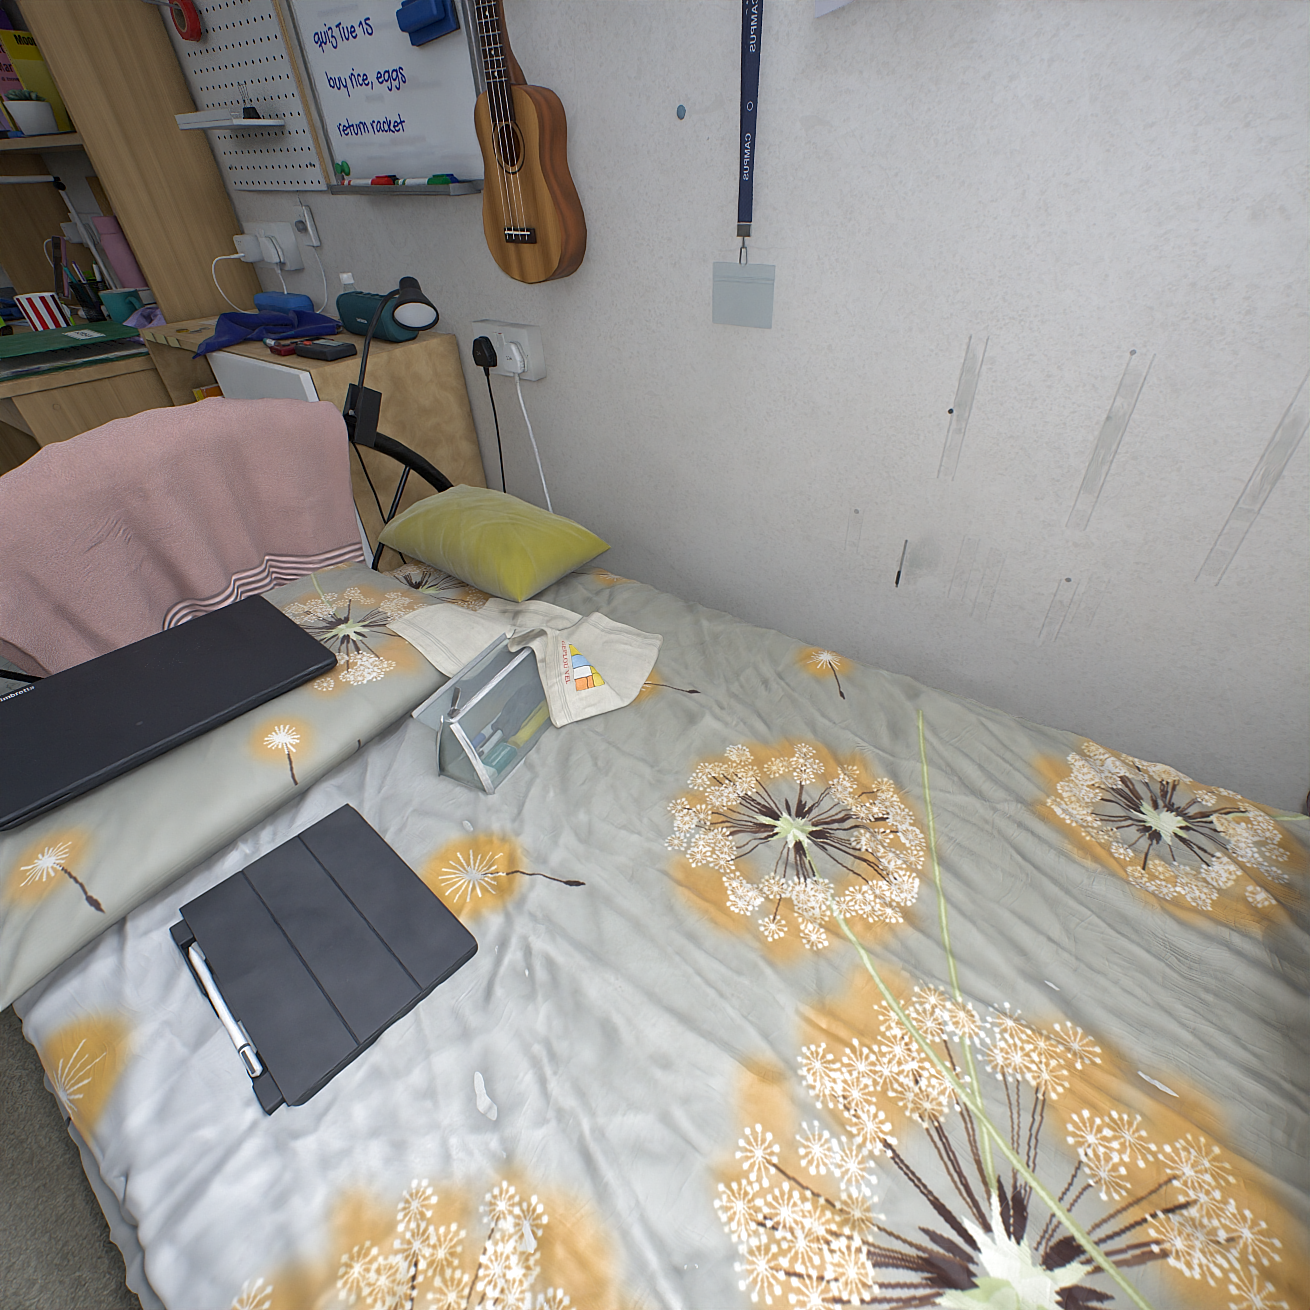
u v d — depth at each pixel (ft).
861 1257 1.444
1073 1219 1.485
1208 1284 1.400
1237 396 2.227
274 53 3.934
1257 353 2.148
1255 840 2.230
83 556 2.865
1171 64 1.955
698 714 2.826
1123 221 2.176
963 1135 1.615
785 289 2.922
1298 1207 1.494
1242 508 2.369
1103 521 2.645
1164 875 2.149
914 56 2.278
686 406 3.542
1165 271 2.177
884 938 2.011
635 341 3.526
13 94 4.863
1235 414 2.253
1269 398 2.185
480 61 3.229
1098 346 2.375
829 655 3.088
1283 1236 1.457
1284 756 2.695
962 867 2.200
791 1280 1.420
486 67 2.971
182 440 3.003
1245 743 2.755
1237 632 2.570
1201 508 2.438
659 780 2.546
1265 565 2.413
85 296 5.839
